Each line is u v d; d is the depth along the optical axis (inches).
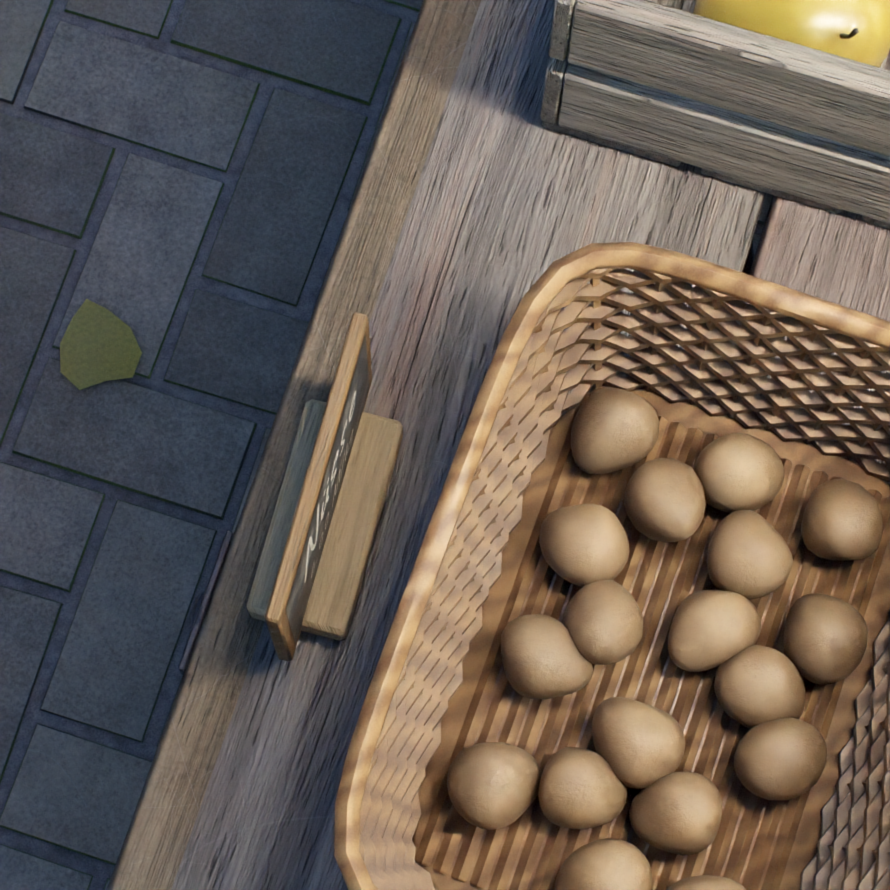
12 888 73.07
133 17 81.32
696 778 32.70
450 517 31.01
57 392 77.46
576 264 32.01
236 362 77.91
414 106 36.96
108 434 77.08
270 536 34.28
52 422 77.17
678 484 33.64
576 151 36.75
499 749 32.73
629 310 33.23
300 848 33.69
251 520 35.06
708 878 32.36
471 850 33.35
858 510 33.53
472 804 32.52
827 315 31.86
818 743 32.96
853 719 34.03
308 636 34.55
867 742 33.17
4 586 75.81
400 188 36.57
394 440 34.71
